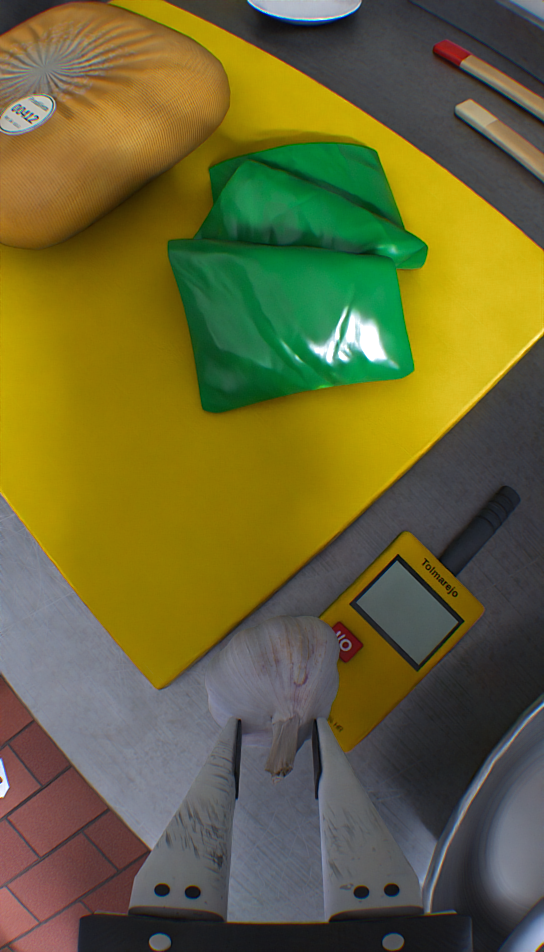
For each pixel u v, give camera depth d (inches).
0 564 13.58
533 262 14.54
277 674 8.90
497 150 16.64
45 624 13.19
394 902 5.58
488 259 14.56
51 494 13.18
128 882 41.25
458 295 14.26
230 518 12.94
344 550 13.49
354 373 12.83
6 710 45.27
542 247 15.58
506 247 14.66
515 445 14.03
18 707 45.34
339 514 12.90
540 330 13.99
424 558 12.54
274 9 18.68
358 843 6.50
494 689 12.53
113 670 12.90
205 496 13.08
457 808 8.33
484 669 12.67
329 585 13.29
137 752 12.40
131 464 13.31
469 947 4.78
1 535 13.76
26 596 13.37
